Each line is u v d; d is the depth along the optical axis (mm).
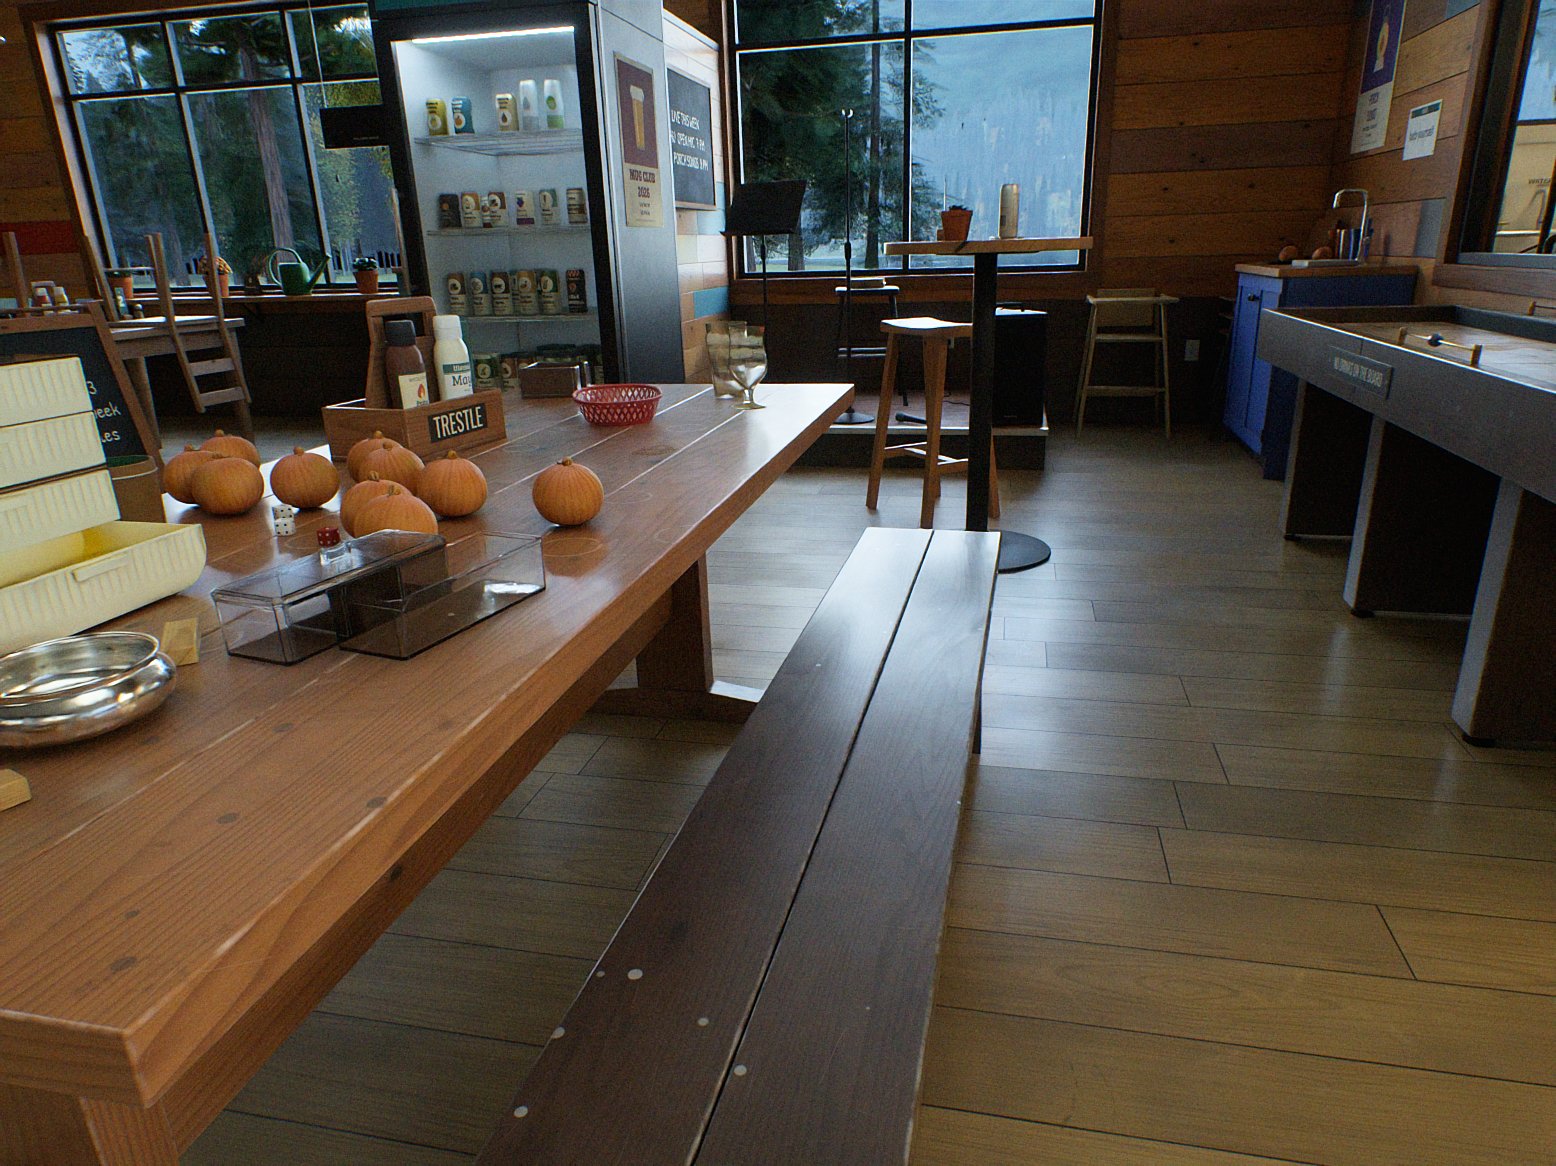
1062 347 5811
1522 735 2061
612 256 3314
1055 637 2755
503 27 3125
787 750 1248
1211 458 4883
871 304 5965
